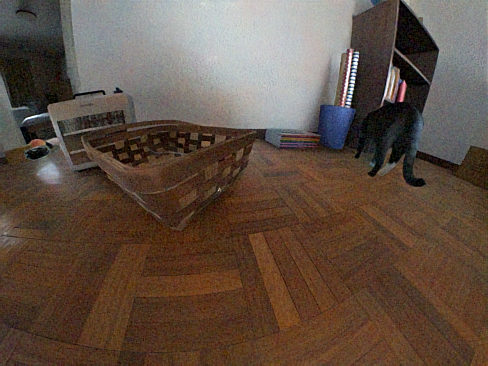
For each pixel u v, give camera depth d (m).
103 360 0.050
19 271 0.078
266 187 0.329
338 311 0.096
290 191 0.314
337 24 0.582
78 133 0.325
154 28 0.476
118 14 0.390
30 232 0.133
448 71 0.431
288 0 0.496
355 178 0.383
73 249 0.136
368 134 0.439
